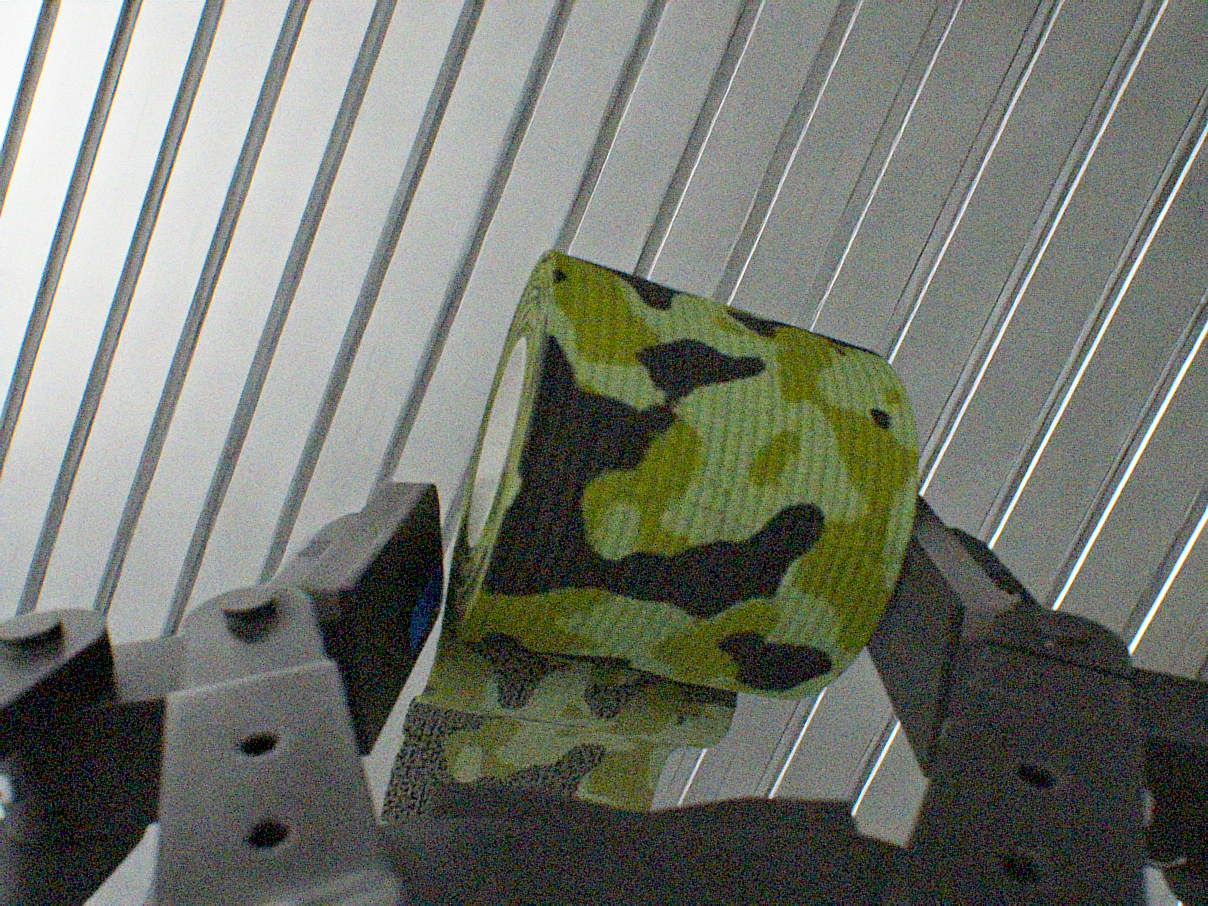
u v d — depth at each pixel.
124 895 0.546
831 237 0.445
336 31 0.460
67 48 0.477
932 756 0.094
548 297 0.101
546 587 0.097
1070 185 0.433
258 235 0.479
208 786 0.053
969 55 0.426
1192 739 0.074
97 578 0.518
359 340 0.493
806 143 0.440
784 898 0.052
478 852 0.056
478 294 0.470
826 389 0.106
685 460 0.096
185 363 0.507
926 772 0.095
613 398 0.095
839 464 0.102
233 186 0.478
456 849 0.056
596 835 0.057
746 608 0.102
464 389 0.478
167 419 0.513
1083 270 0.434
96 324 0.497
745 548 0.099
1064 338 0.439
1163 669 0.455
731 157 0.445
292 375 0.488
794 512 0.100
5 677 0.073
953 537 0.105
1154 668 0.456
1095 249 0.432
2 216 0.495
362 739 0.098
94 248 0.491
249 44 0.466
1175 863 0.077
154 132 0.478
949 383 0.448
